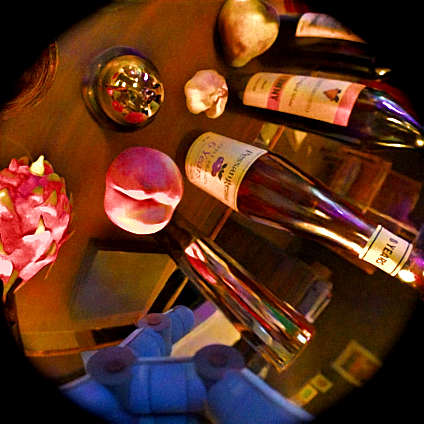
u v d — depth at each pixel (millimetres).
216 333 615
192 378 57
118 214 195
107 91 158
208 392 55
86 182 221
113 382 52
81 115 186
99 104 176
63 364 1412
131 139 232
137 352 80
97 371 55
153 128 242
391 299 2574
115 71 153
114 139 219
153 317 108
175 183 207
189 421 60
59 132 181
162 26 189
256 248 1562
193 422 60
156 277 339
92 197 234
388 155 3068
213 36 229
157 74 171
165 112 242
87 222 244
